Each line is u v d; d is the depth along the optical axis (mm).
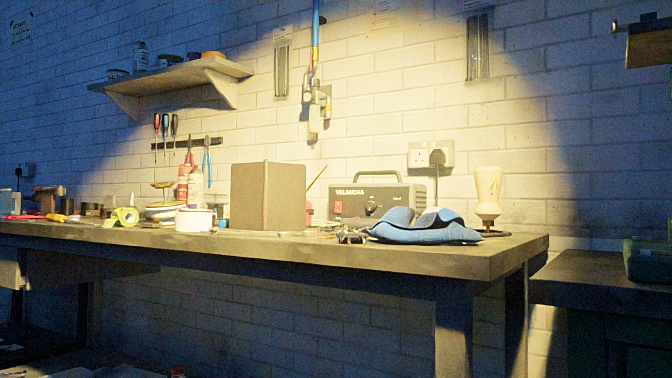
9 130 3121
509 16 1357
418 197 1222
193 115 2108
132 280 2315
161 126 2232
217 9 2045
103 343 2433
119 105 2234
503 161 1352
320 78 1724
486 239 978
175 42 2196
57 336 2504
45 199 1906
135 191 2328
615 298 642
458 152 1426
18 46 3086
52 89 2823
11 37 3150
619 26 842
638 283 671
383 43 1583
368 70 1612
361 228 1098
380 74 1585
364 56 1623
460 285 726
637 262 679
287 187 1174
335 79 1687
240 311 1905
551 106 1287
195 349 2045
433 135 1473
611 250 1197
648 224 1156
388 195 1222
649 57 855
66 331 2637
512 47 1350
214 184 2016
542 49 1305
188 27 2148
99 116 2531
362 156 1613
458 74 1435
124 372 1962
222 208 1483
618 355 705
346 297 1628
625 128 1190
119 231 1156
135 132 2346
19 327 2674
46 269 1624
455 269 686
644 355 663
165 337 2160
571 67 1263
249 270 979
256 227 1149
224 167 1986
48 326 2748
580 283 667
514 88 1342
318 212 1707
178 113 2166
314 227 1371
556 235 1268
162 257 1138
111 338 2395
